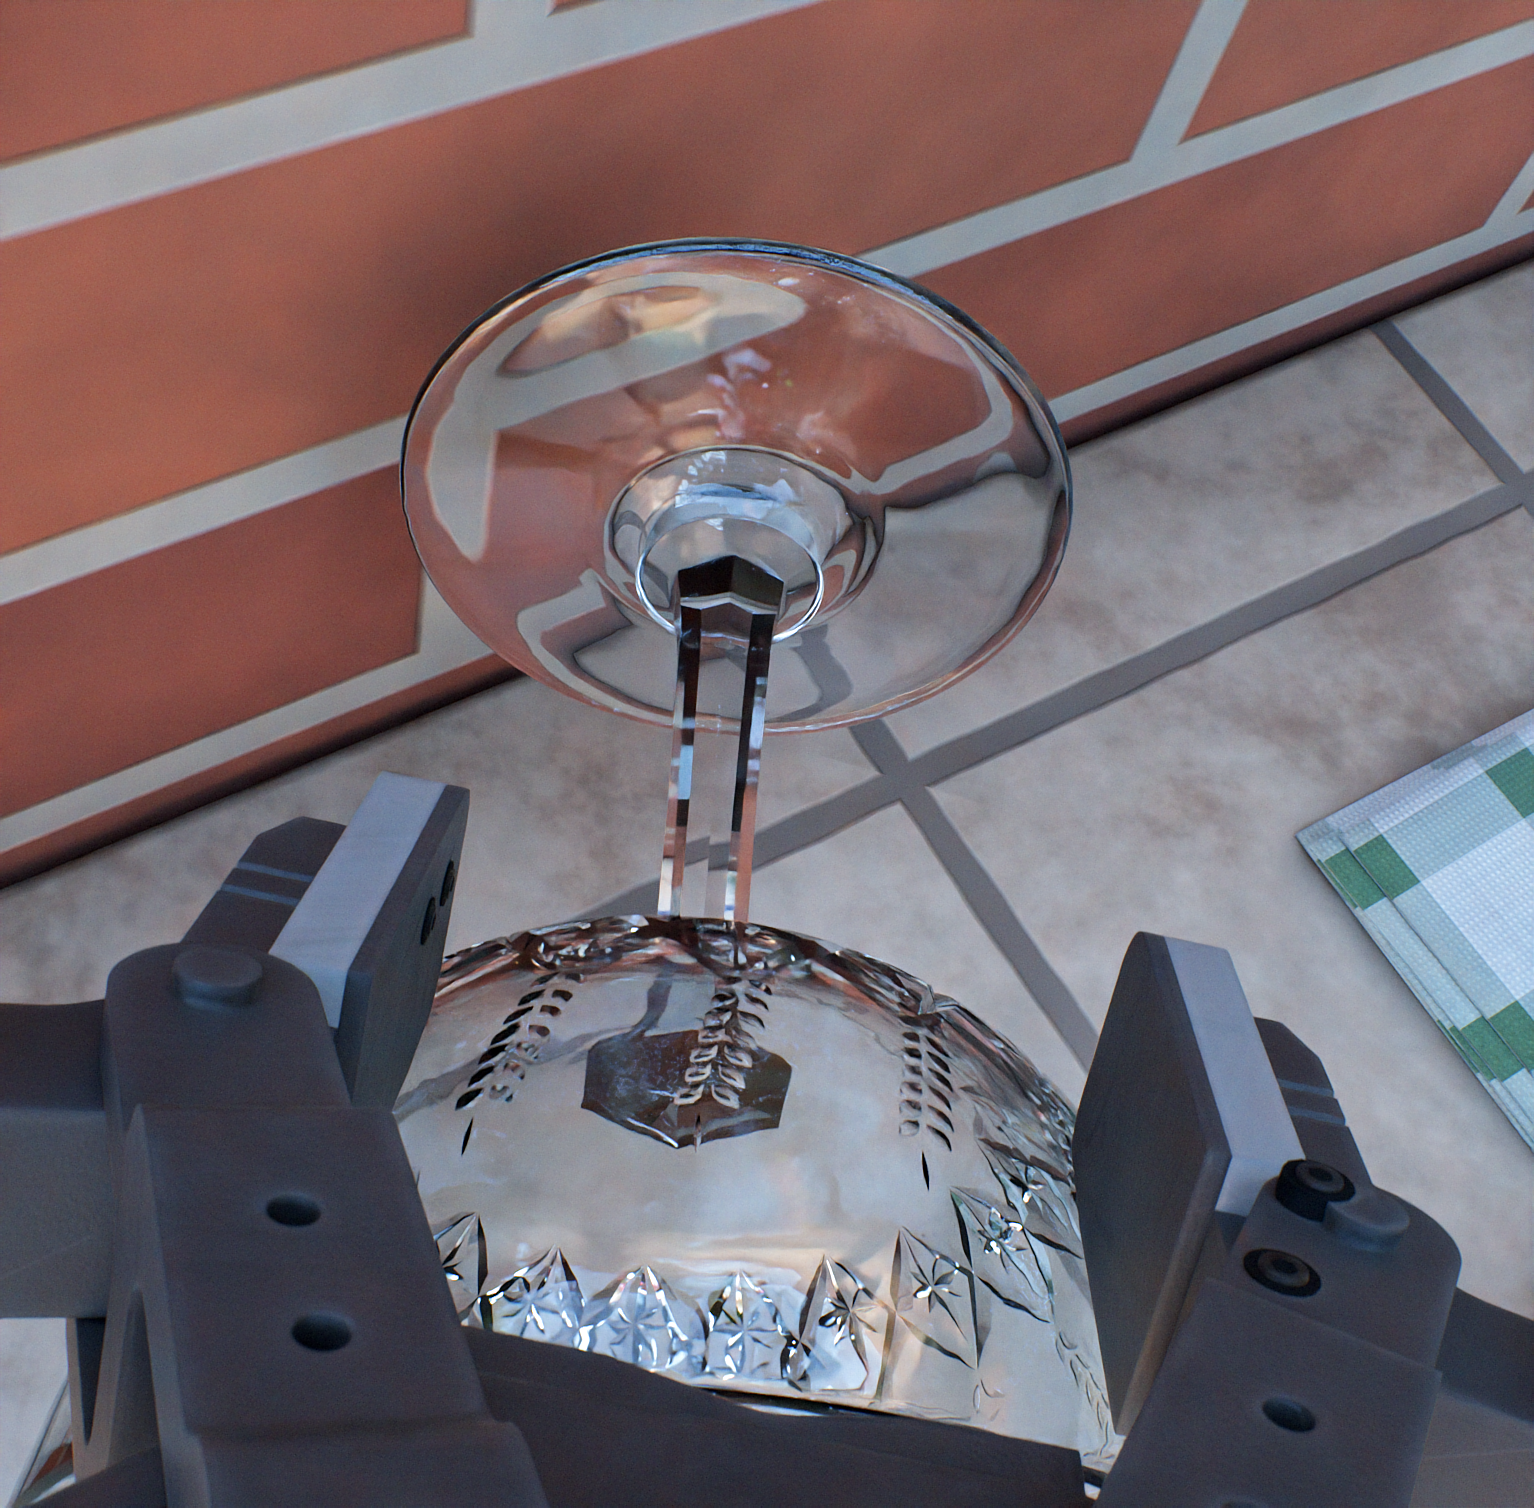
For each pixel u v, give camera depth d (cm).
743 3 25.7
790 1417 10.3
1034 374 38.5
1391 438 42.9
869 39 27.6
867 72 28.2
